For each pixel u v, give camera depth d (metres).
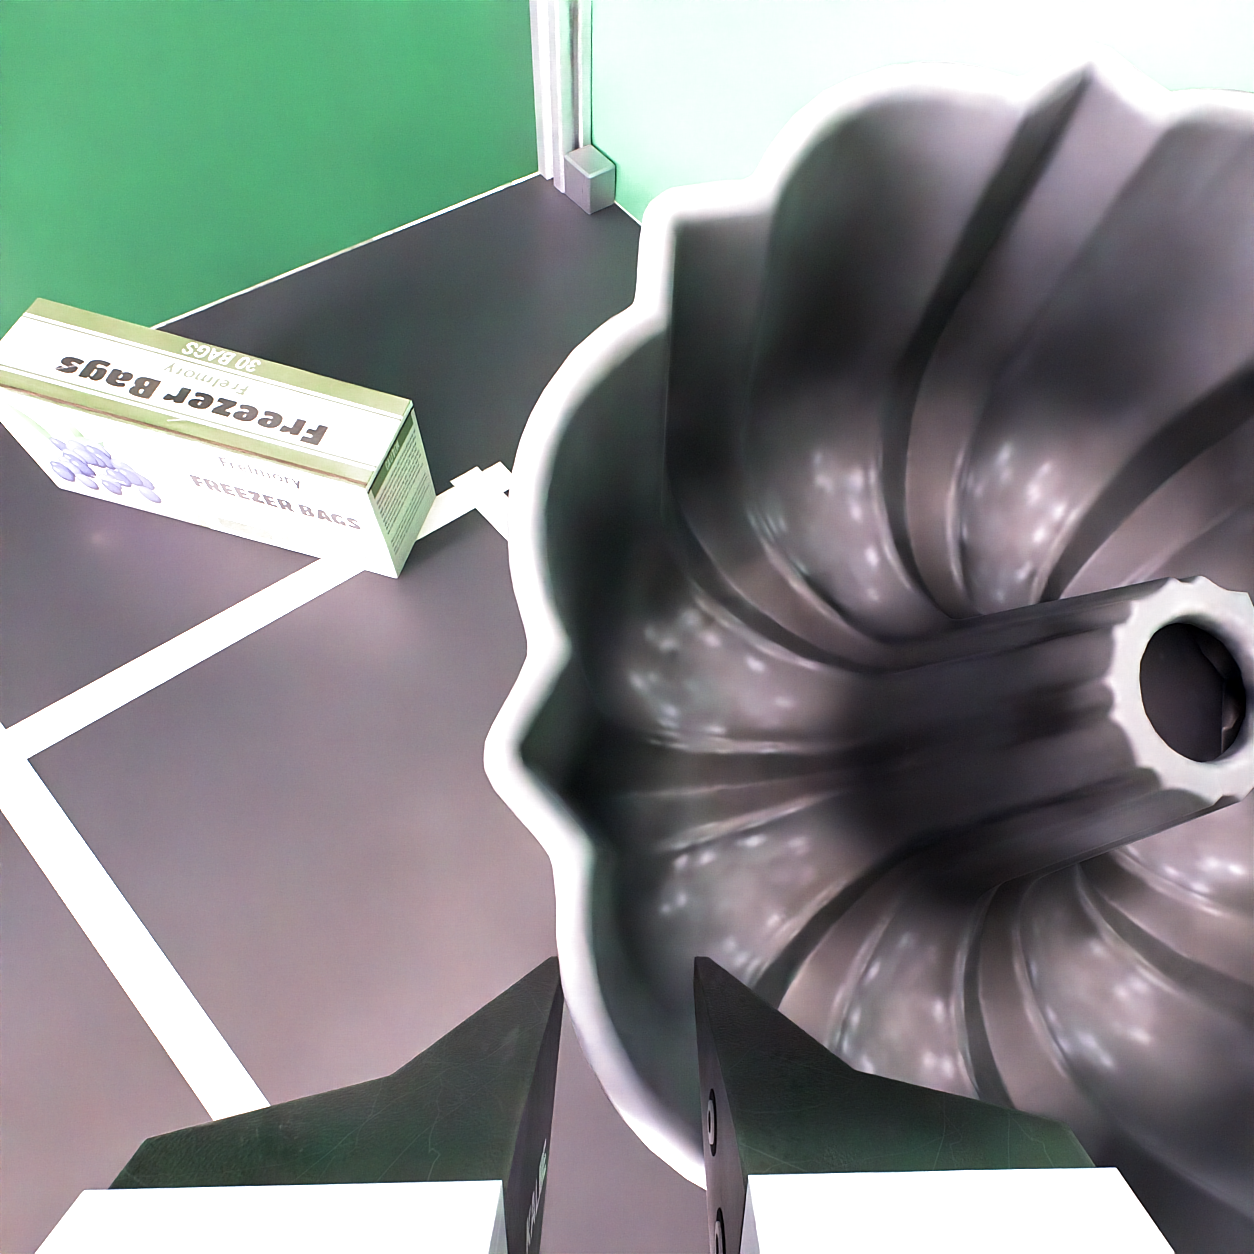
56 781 0.372
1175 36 0.301
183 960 0.350
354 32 0.439
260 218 0.476
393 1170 0.074
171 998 0.344
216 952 0.353
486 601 0.439
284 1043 0.343
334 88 0.452
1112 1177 0.074
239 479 0.386
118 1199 0.067
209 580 0.421
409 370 0.494
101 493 0.425
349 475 0.373
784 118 0.441
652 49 0.477
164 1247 0.063
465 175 0.544
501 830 0.391
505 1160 0.075
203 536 0.431
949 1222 0.069
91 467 0.405
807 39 0.405
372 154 0.493
